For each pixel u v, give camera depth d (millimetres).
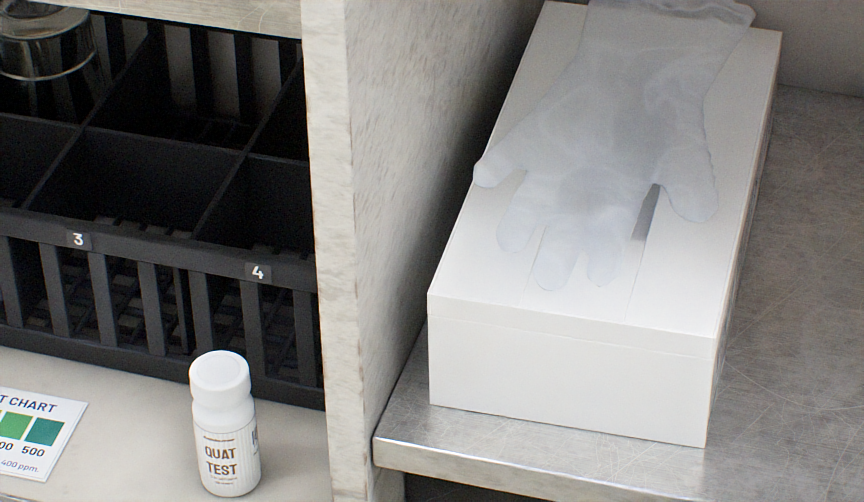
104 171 1117
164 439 1016
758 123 960
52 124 1107
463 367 885
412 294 923
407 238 897
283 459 1005
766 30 1025
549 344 864
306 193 1085
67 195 1094
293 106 1143
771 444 882
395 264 884
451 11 904
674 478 866
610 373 866
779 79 1102
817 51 1084
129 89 1154
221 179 1096
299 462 1003
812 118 1076
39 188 1058
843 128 1069
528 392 885
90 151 1111
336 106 775
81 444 1014
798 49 1087
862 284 967
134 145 1099
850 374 917
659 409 872
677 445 882
